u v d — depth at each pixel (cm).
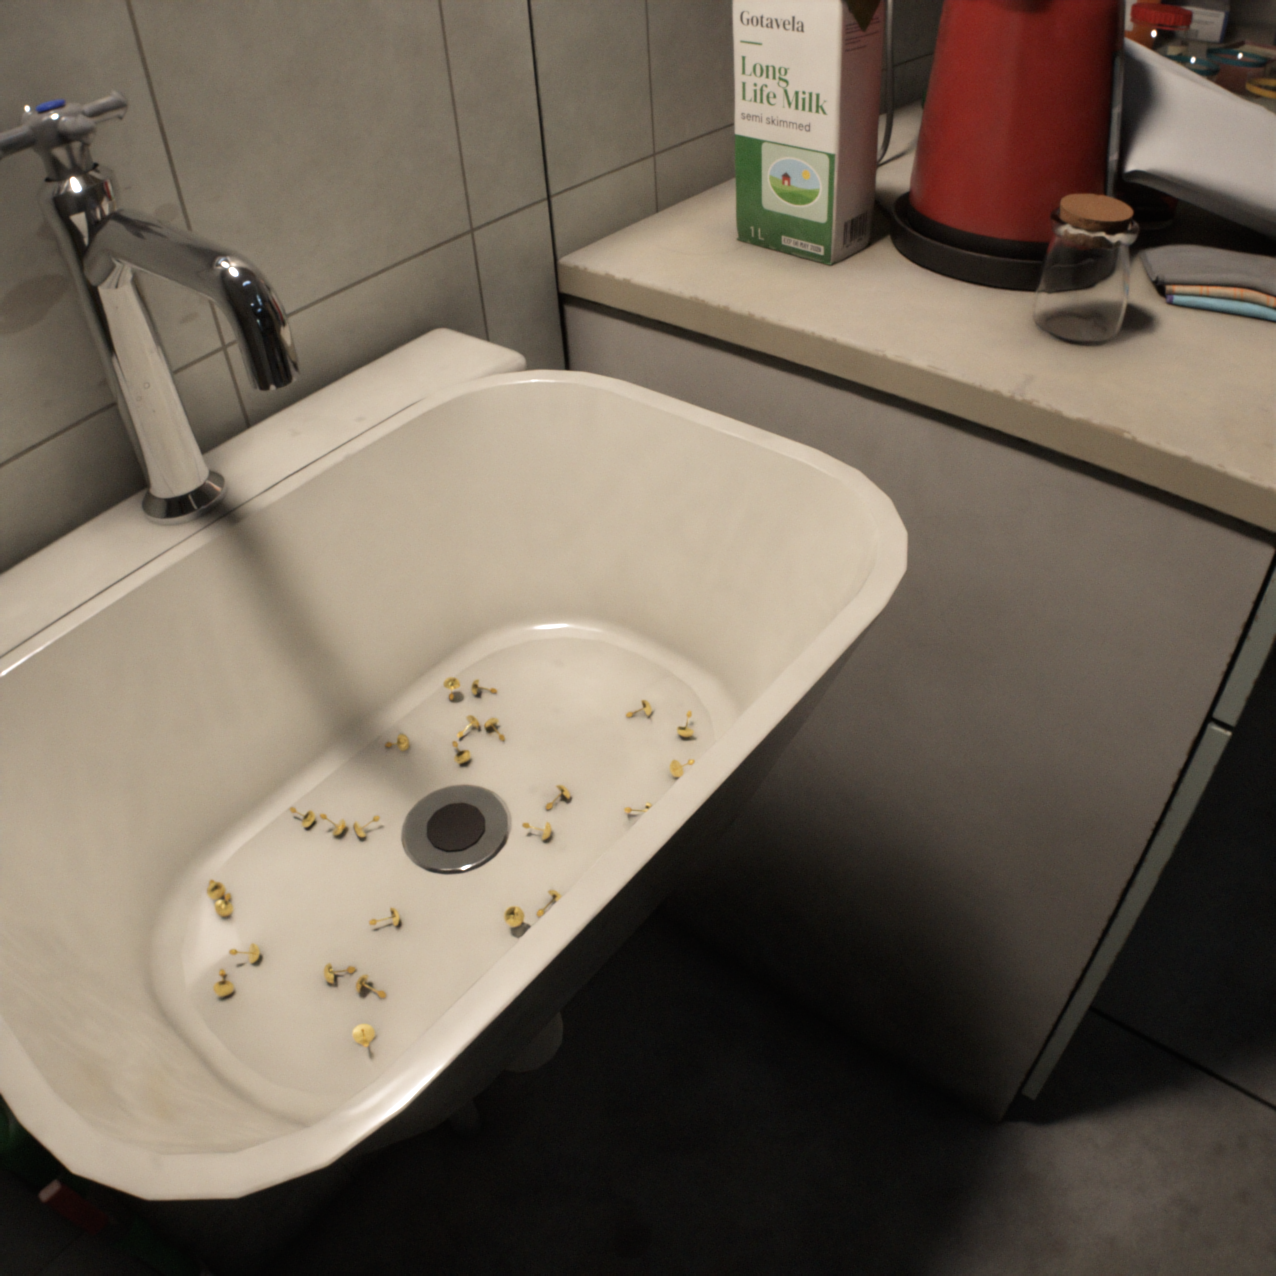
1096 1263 93.1
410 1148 107.4
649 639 63.1
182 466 51.0
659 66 75.3
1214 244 75.6
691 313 70.4
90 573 49.2
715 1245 98.2
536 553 64.2
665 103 77.6
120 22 43.9
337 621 56.9
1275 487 50.0
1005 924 85.6
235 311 36.2
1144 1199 97.5
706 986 121.7
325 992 46.3
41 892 43.1
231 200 53.0
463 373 62.5
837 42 61.9
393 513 58.7
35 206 44.6
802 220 71.7
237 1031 44.8
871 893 96.2
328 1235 99.8
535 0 63.3
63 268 47.1
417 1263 97.6
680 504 59.0
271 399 60.7
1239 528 53.1
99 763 47.8
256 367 37.5
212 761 52.3
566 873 51.1
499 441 62.1
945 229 69.7
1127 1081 107.8
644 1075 113.3
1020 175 64.6
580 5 66.5
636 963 124.6
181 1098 36.4
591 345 79.5
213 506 52.7
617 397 59.7
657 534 60.6
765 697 40.6
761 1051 114.8
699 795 37.1
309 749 56.6
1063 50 59.5
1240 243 75.9
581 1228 100.2
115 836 48.3
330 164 57.0
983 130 64.0
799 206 71.2
